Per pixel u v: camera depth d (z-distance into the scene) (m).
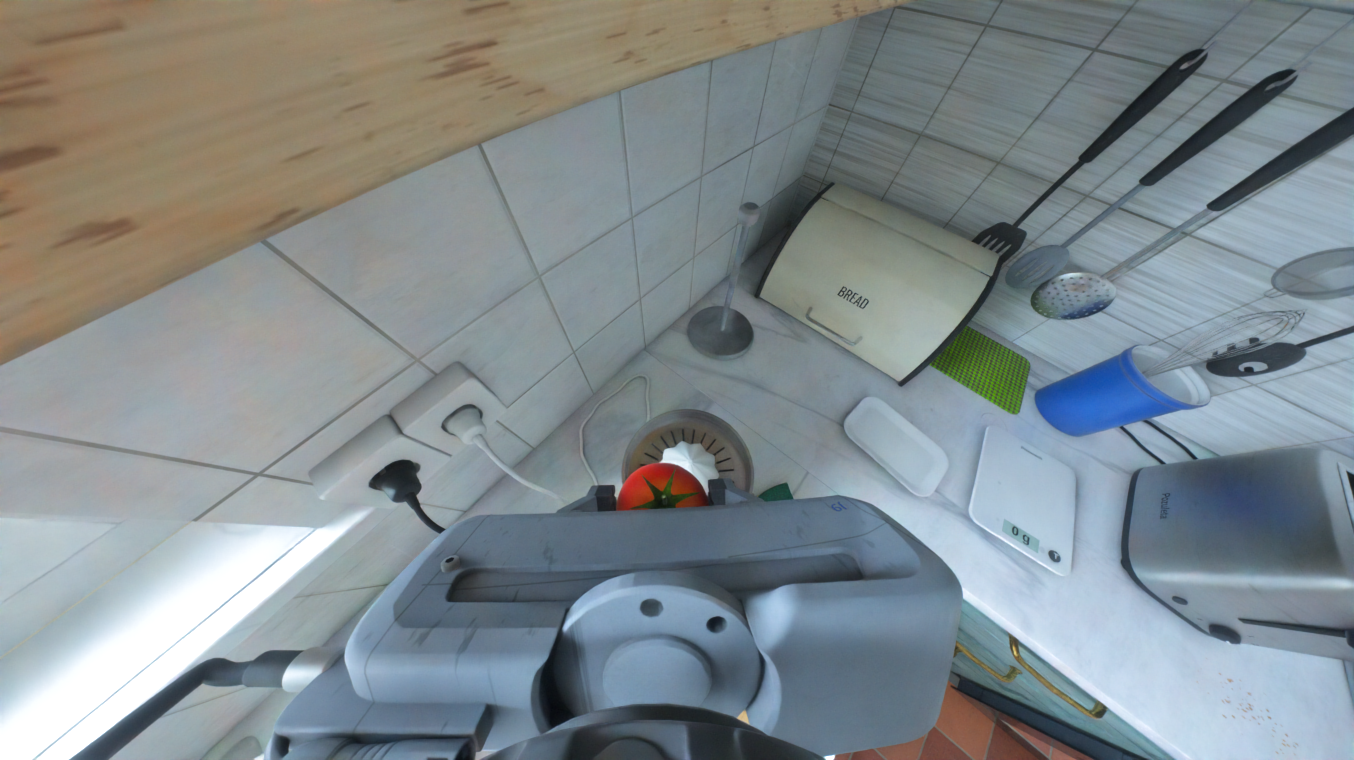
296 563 0.272
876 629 0.070
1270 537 0.325
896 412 0.553
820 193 0.611
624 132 0.295
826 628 0.069
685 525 0.125
